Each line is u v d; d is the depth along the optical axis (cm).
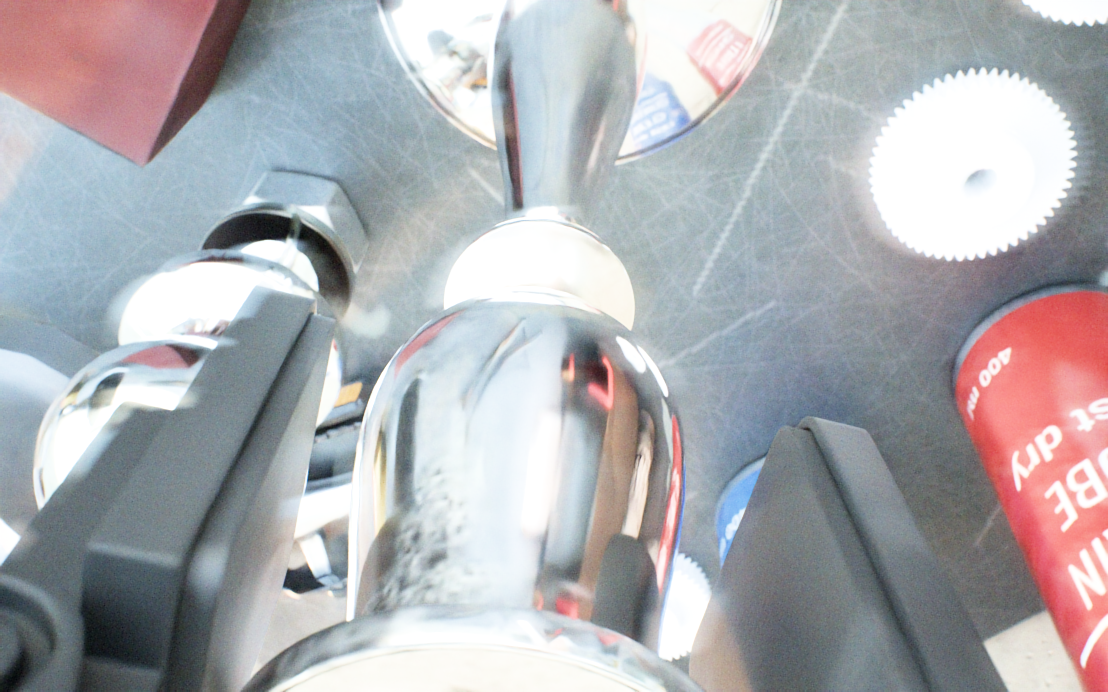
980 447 34.0
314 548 40.7
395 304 36.3
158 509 6.2
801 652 8.3
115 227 35.2
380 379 11.6
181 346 23.8
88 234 35.4
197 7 26.0
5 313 37.3
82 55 26.8
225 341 8.1
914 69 31.1
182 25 26.3
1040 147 31.1
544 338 10.8
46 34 26.5
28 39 26.6
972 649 7.1
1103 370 30.7
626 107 20.2
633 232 34.4
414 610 7.4
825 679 7.8
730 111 32.1
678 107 30.8
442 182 33.8
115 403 22.4
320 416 29.1
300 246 31.3
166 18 26.2
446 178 33.7
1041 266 34.3
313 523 39.3
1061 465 29.2
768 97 31.8
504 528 9.0
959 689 6.7
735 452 39.0
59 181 34.4
